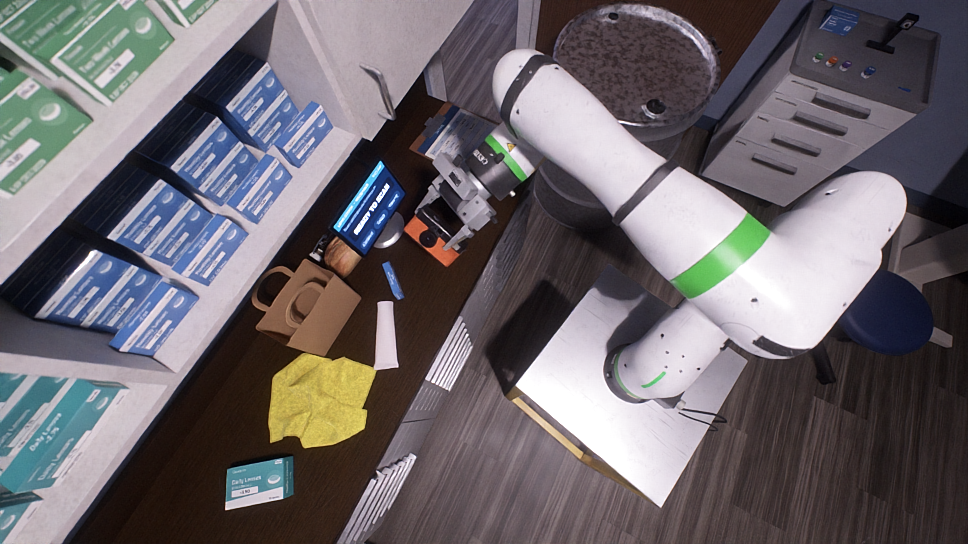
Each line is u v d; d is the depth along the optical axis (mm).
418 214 720
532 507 1713
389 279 1028
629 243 2144
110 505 824
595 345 1052
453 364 1333
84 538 799
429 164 1213
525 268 2101
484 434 1818
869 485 1724
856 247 438
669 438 970
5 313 422
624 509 1706
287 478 890
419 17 645
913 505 1696
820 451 1774
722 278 444
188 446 943
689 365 791
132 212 494
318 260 1069
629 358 862
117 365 443
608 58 1499
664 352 800
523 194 1199
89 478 482
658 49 1512
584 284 2065
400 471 1298
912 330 1458
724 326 475
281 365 1006
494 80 540
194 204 567
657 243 477
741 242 437
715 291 454
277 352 1018
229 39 411
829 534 1663
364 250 1046
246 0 416
